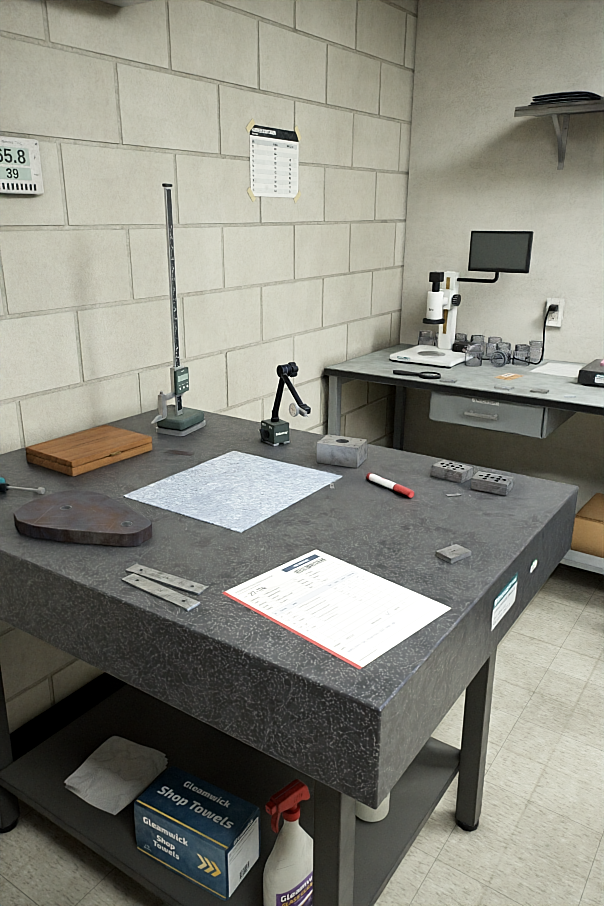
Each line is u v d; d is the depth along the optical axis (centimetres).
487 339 329.1
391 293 338.0
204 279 231.0
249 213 243.4
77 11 177.5
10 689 197.8
